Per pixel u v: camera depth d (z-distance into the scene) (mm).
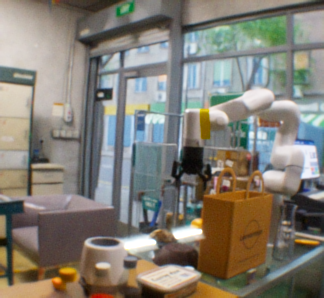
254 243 1156
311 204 1774
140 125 4395
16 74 3755
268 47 3123
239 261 1100
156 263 1175
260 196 1255
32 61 4395
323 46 2738
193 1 3696
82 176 4993
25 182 3902
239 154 2763
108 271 688
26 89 3850
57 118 4702
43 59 4499
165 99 3789
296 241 1482
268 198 1199
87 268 899
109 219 2964
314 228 1748
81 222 2782
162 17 3712
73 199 3343
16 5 4167
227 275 1057
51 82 4605
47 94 4578
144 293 910
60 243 2660
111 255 898
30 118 3931
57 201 3271
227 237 1058
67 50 4733
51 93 4617
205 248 1118
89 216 2831
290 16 2952
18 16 4202
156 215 3621
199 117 1255
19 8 4199
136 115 3181
